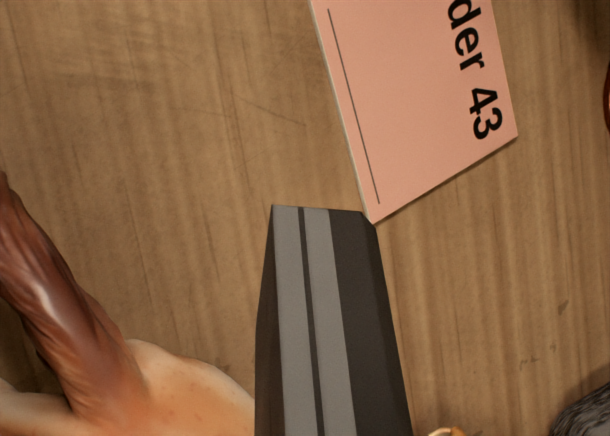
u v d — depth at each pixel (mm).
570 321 561
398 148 483
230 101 443
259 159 455
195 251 452
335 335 156
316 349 153
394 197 489
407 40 472
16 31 397
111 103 420
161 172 437
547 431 572
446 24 479
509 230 527
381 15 463
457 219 511
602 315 570
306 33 451
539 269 542
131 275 442
